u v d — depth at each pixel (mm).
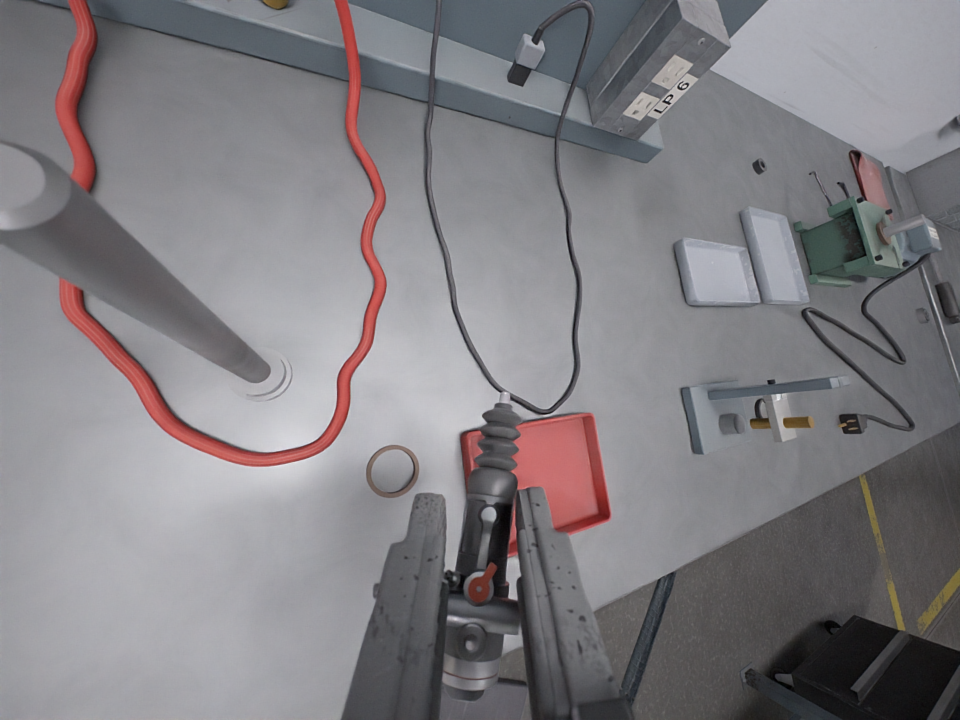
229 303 231
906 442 666
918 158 987
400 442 261
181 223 227
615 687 71
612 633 1311
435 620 87
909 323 802
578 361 344
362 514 241
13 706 161
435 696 88
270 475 223
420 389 276
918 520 2661
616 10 315
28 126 203
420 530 111
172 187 229
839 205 563
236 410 222
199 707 188
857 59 633
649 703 1323
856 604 2067
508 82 341
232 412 220
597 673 74
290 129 270
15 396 181
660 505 361
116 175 217
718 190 534
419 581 95
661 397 392
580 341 356
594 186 411
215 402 218
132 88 229
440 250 306
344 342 258
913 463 2817
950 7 554
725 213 530
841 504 2201
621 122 379
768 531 1829
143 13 229
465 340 297
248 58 266
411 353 278
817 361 568
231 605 203
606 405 355
